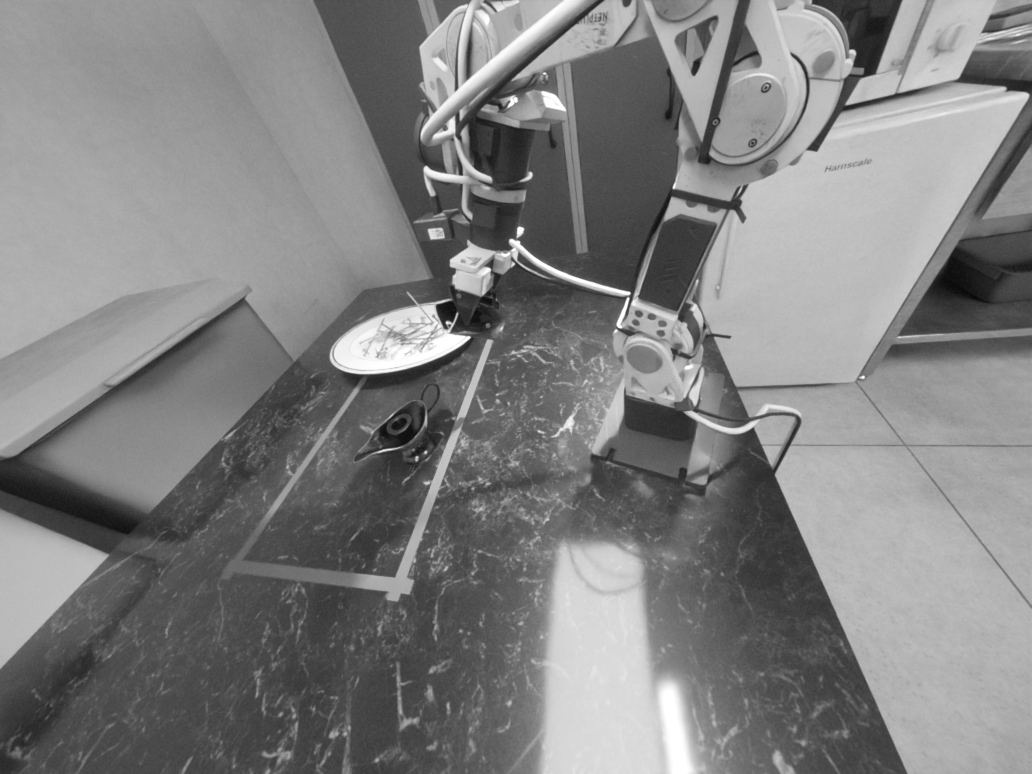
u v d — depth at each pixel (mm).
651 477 383
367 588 368
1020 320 1027
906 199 801
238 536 462
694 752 232
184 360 683
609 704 259
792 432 416
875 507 934
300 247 1617
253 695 320
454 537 387
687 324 323
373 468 494
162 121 1133
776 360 1173
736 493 349
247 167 1395
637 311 311
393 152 1087
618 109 917
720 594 291
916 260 887
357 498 461
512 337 659
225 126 1322
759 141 187
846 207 833
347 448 539
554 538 359
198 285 773
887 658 727
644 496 369
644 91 883
